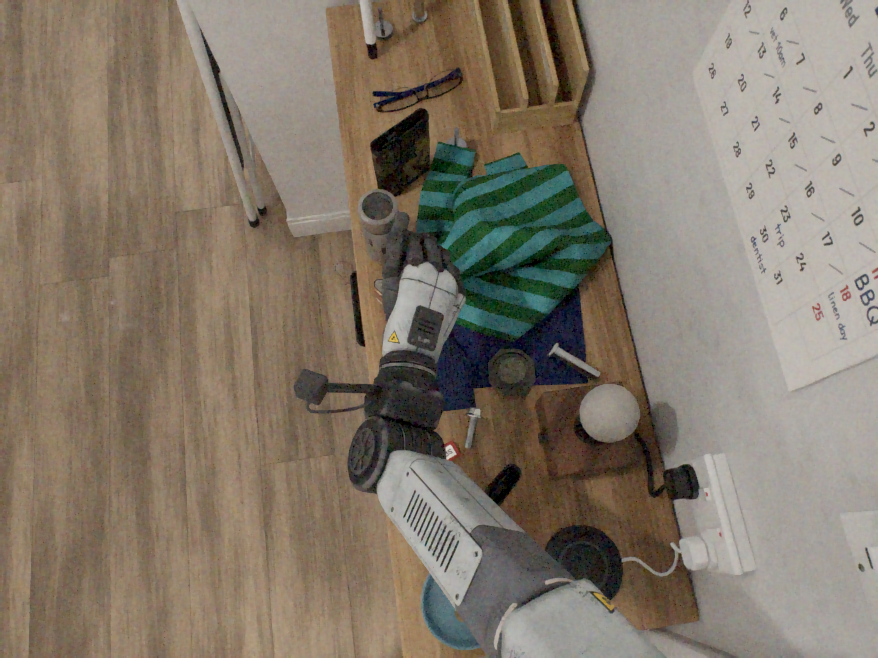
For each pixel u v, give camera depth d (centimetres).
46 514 160.5
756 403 60.0
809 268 48.4
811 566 54.8
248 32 111.6
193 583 156.1
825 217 45.8
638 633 39.4
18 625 153.4
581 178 97.4
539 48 95.1
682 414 77.6
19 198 185.2
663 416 83.9
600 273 93.1
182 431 166.4
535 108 95.1
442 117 100.4
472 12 102.1
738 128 55.4
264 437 166.1
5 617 153.9
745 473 64.0
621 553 82.3
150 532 159.4
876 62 39.1
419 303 68.0
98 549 158.2
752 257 56.0
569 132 99.7
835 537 50.9
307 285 177.9
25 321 174.7
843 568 50.4
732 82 55.3
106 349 172.6
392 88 101.9
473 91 101.7
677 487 69.7
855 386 46.0
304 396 62.1
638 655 37.7
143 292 177.2
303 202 167.2
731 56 54.9
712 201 62.9
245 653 151.8
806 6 44.7
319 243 181.4
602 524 83.3
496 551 46.3
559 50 98.7
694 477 69.8
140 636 152.8
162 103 194.3
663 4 67.3
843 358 46.0
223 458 164.5
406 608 80.4
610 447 79.1
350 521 160.3
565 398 80.8
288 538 159.1
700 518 70.6
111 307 175.9
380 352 89.7
